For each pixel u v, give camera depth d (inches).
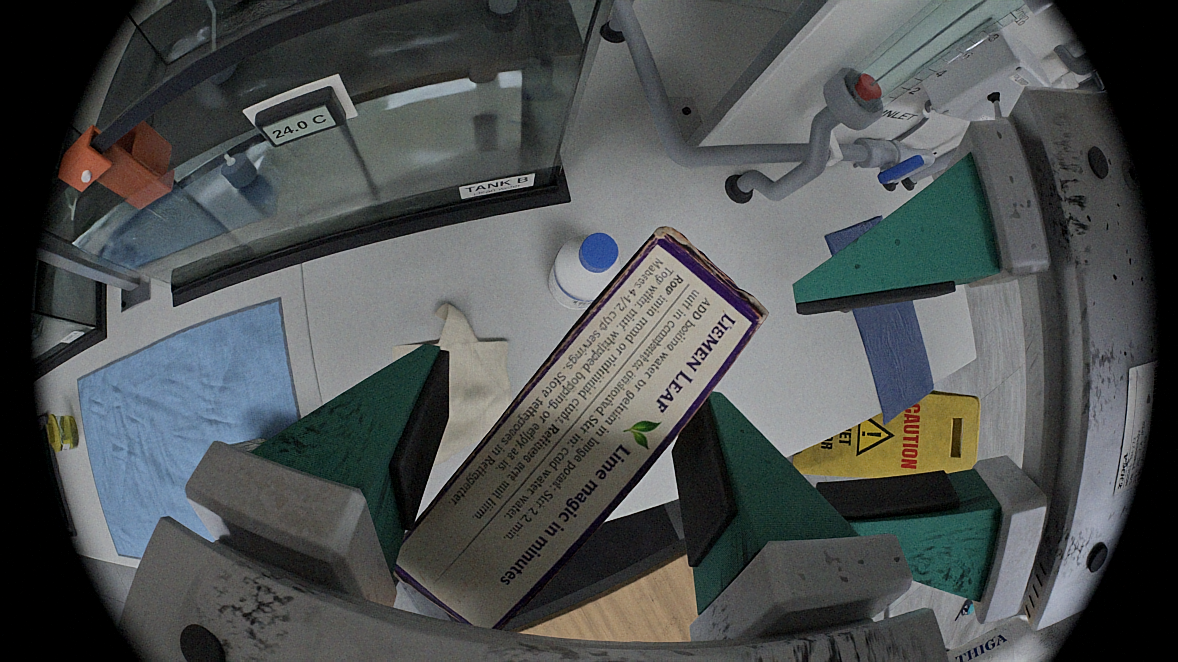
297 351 16.42
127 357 13.86
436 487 17.06
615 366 3.17
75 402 11.95
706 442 3.29
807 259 21.52
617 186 19.88
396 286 17.58
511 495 2.99
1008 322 67.42
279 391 16.03
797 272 21.30
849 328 21.66
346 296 17.11
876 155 17.36
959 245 2.29
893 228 2.58
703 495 3.11
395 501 2.63
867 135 18.67
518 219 18.86
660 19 21.62
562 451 3.06
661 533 38.66
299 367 16.38
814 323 21.20
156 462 13.81
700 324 3.24
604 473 3.05
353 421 2.53
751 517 2.51
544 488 3.01
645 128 20.51
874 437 42.27
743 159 16.14
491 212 18.44
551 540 2.96
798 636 2.00
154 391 14.26
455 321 17.25
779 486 2.80
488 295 18.30
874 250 2.67
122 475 12.84
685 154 15.52
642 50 15.70
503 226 18.71
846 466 45.14
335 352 16.79
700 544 2.94
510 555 2.92
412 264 17.80
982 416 62.54
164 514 13.50
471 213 18.27
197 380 15.05
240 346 15.78
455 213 18.14
